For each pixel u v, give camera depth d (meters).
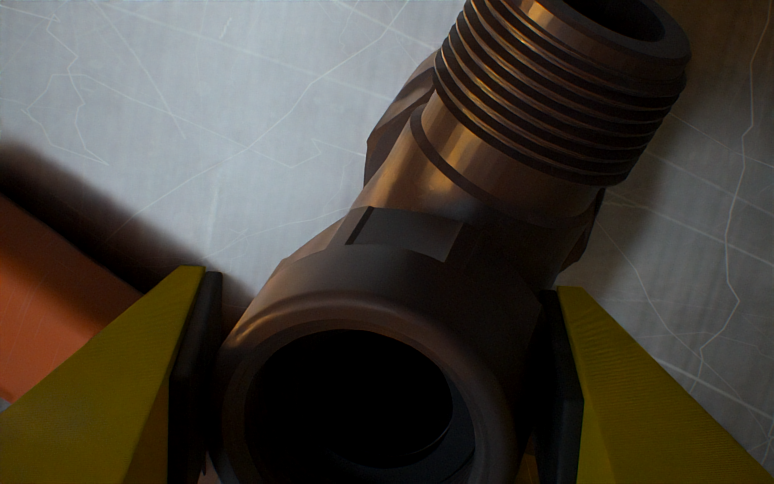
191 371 0.166
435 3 0.243
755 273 0.248
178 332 0.172
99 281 0.266
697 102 0.240
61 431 0.145
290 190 0.261
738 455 0.148
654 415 0.157
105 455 0.141
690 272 0.251
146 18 0.255
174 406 0.165
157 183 0.266
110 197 0.269
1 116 0.268
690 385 0.258
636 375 0.167
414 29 0.246
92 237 0.273
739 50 0.236
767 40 0.234
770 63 0.235
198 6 0.252
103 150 0.266
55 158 0.269
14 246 0.261
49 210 0.273
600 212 0.250
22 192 0.273
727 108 0.239
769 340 0.252
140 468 0.147
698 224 0.248
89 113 0.264
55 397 0.153
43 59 0.262
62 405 0.151
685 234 0.249
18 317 0.259
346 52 0.250
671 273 0.252
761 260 0.247
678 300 0.253
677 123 0.242
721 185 0.244
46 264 0.262
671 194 0.247
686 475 0.144
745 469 0.146
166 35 0.256
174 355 0.168
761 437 0.259
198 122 0.260
